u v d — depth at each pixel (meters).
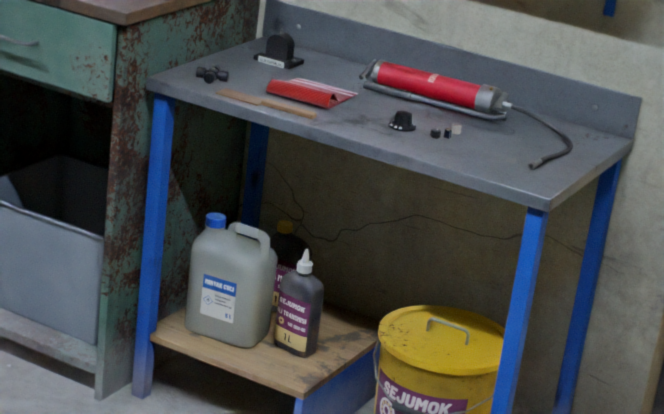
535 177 3.169
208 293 3.686
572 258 3.639
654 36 3.385
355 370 3.770
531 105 3.566
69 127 4.271
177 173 3.752
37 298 3.872
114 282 3.645
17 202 4.055
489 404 3.511
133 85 3.474
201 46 3.678
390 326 3.571
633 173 3.502
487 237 3.736
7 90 3.986
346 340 3.811
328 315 3.927
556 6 3.478
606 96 3.468
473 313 3.676
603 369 3.683
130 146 3.536
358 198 3.885
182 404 3.783
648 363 3.620
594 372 3.697
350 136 3.266
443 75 3.655
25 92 4.054
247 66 3.631
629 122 3.459
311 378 3.612
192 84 3.461
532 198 3.085
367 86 3.566
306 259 3.640
